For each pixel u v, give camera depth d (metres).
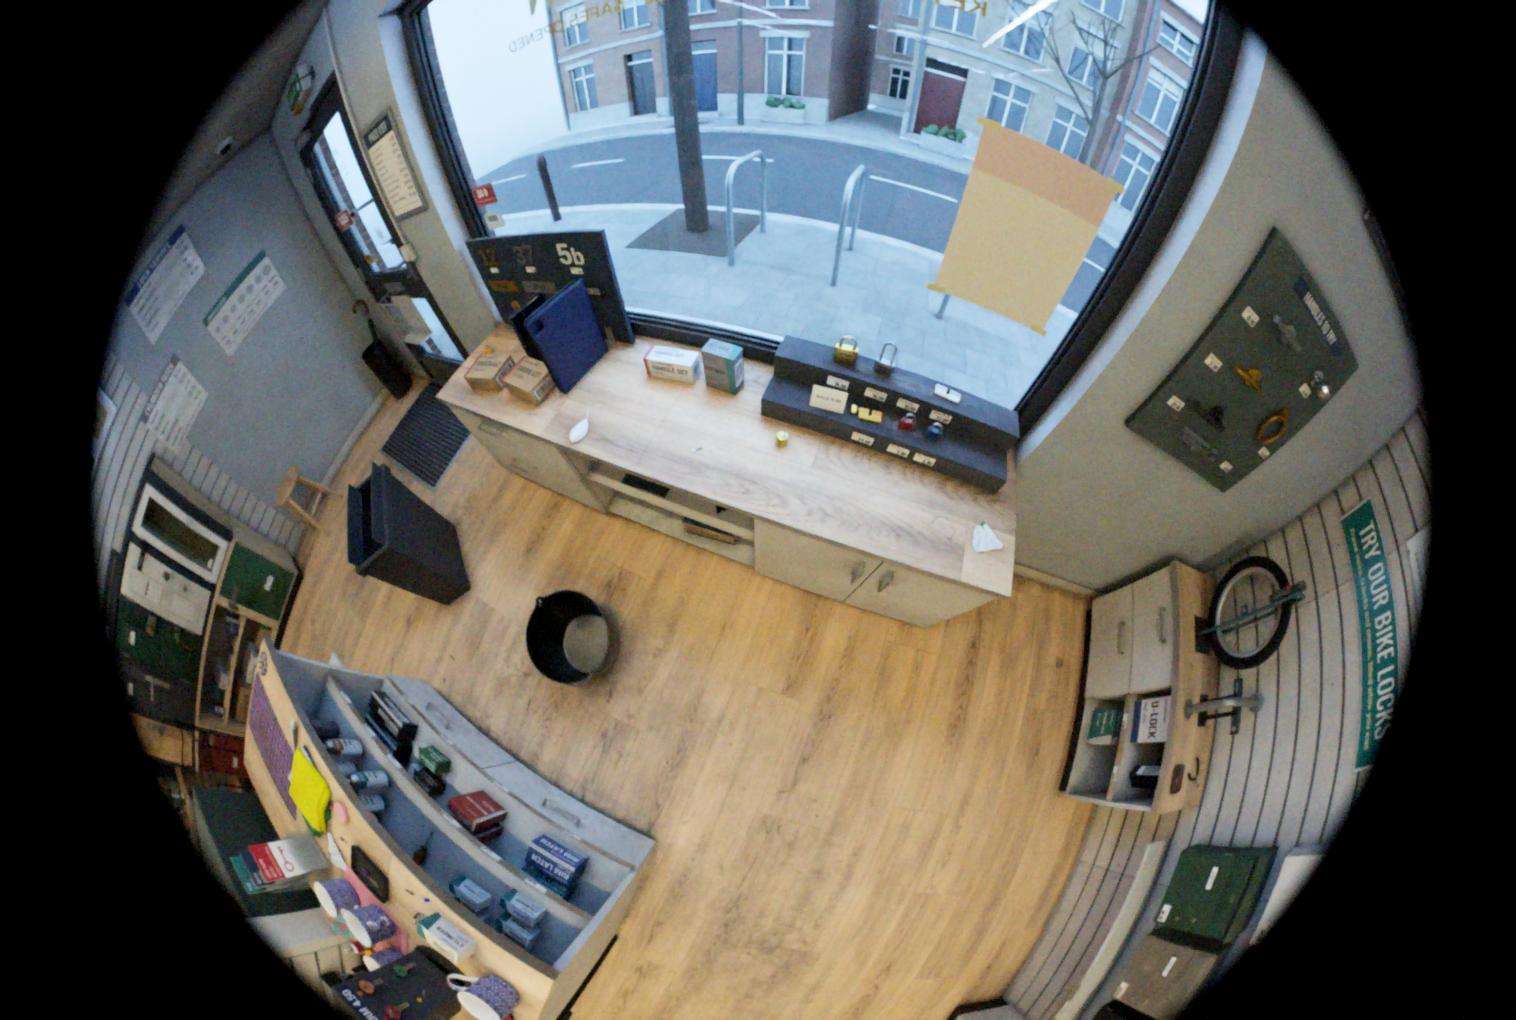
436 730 0.815
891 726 1.195
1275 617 0.400
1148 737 0.686
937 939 0.679
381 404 1.981
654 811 1.027
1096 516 0.967
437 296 1.205
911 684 1.271
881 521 0.896
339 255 1.046
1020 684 1.235
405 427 1.861
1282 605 0.341
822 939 0.741
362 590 1.320
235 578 0.671
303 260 0.868
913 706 1.228
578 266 0.943
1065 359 0.707
